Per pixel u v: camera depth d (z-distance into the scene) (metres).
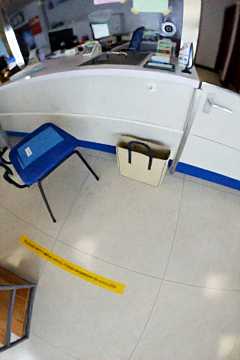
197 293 0.705
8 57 0.903
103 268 0.864
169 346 0.525
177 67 0.636
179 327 0.596
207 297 0.675
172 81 0.583
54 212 1.096
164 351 0.508
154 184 1.110
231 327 0.494
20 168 0.764
